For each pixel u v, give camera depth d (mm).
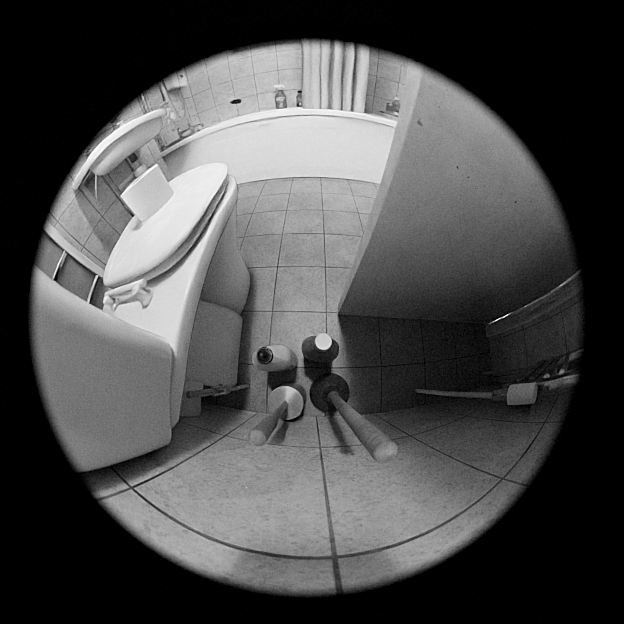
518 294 253
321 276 663
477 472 65
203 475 122
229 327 517
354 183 912
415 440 231
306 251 705
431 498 69
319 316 612
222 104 461
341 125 524
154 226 204
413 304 464
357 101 358
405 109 51
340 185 897
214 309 453
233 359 527
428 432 249
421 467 137
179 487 80
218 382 442
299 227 756
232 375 511
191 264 222
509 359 382
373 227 220
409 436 258
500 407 193
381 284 377
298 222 768
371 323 599
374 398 515
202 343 399
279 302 632
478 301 371
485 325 576
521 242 109
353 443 274
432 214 165
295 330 597
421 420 336
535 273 137
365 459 202
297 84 382
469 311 456
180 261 226
